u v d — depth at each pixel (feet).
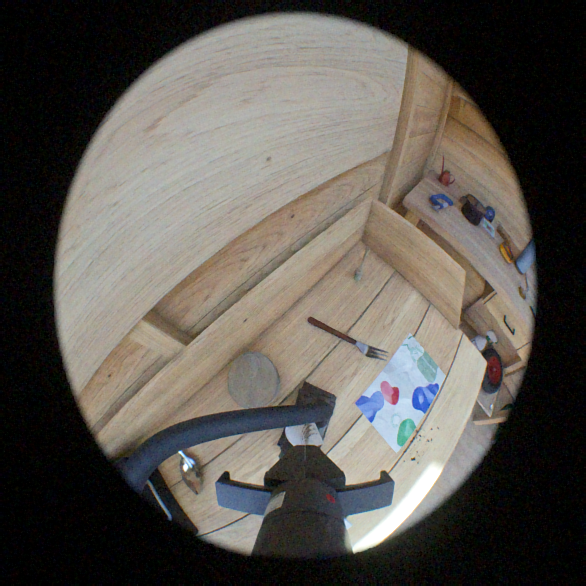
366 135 0.757
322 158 0.676
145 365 0.802
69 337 0.250
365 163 1.230
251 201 0.580
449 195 2.127
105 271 0.315
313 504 0.219
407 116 1.024
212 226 0.528
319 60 0.350
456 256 3.147
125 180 0.257
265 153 0.496
